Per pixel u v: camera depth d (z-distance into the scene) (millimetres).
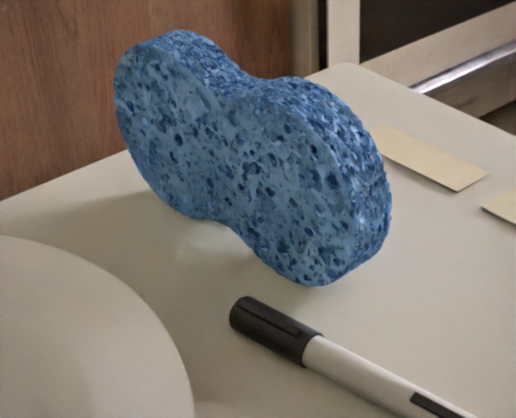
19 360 320
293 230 376
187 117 401
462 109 1906
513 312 371
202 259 409
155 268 405
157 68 405
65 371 308
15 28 1292
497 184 449
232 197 400
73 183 466
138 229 430
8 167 1377
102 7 1367
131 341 310
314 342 343
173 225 432
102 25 1380
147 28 1433
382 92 533
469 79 1821
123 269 405
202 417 332
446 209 433
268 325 352
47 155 1412
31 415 300
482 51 1852
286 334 347
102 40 1391
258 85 376
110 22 1386
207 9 1490
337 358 336
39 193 459
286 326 347
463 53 1816
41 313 328
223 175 398
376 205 352
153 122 423
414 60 1730
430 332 363
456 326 366
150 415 282
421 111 512
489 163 465
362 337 363
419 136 490
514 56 1887
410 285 388
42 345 319
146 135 432
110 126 1464
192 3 1467
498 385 338
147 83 413
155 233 427
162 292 391
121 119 445
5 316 332
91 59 1392
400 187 450
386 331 365
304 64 1640
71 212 444
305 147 349
